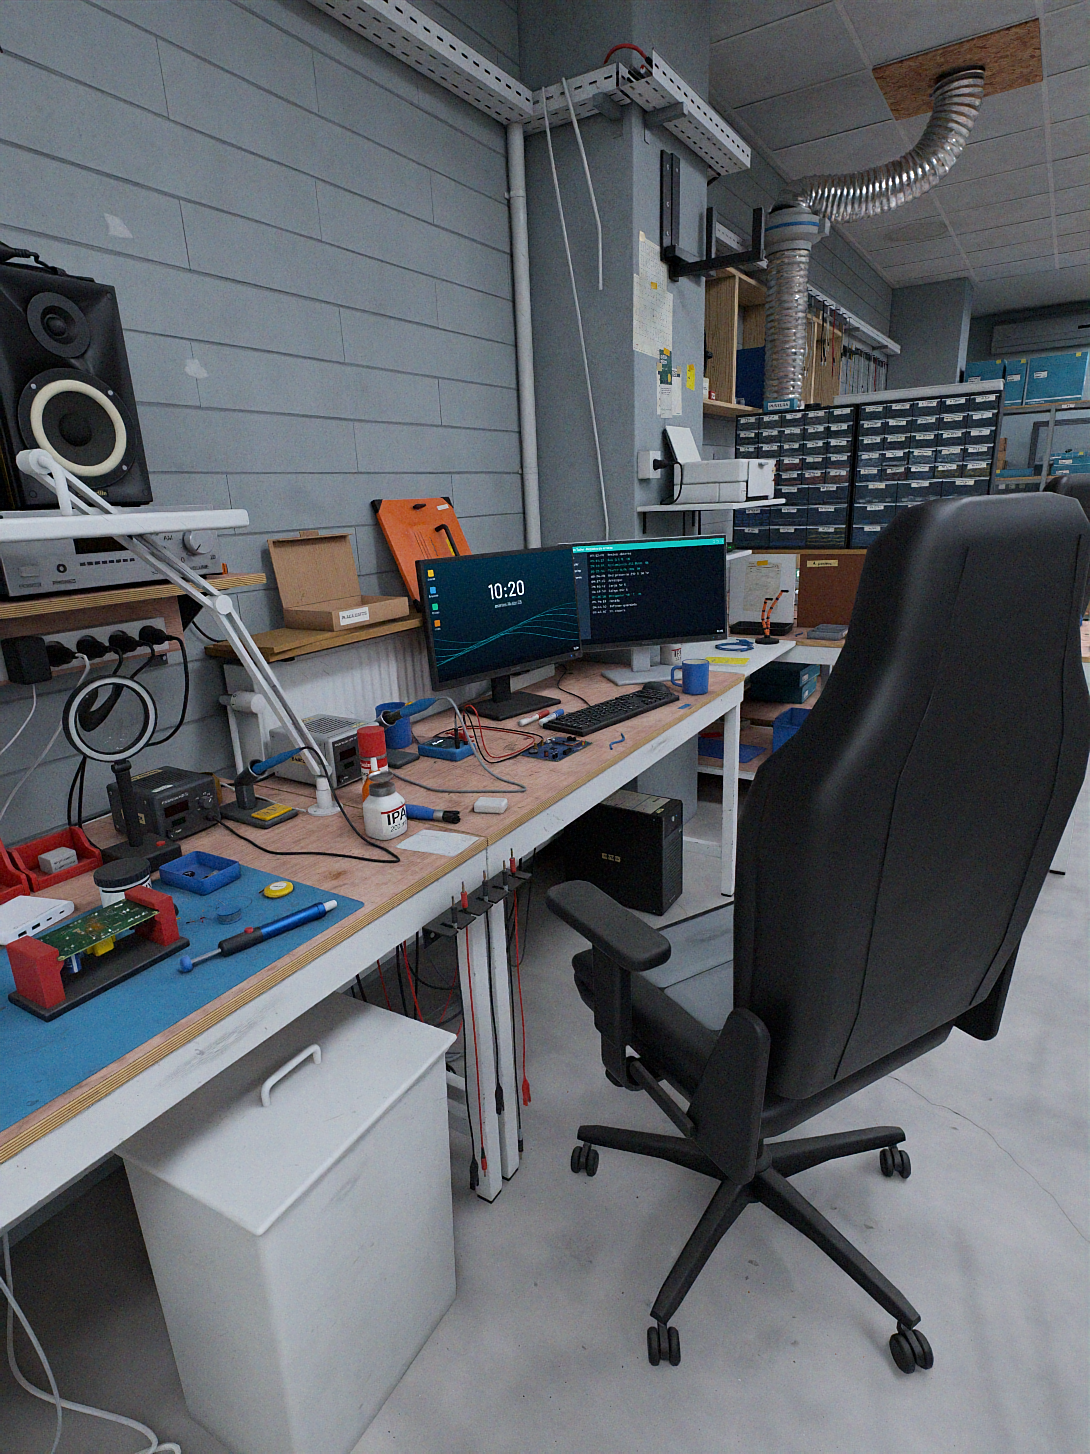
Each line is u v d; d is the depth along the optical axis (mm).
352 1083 1199
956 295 7125
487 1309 1413
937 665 885
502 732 2059
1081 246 6332
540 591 2283
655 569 2499
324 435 1990
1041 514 919
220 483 1762
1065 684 1036
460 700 2379
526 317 2562
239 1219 984
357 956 1184
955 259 6498
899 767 905
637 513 2658
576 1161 1660
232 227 1721
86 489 1128
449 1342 1362
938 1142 1725
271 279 1815
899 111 3805
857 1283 1353
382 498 2183
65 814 1561
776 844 938
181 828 1465
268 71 1755
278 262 1825
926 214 5345
